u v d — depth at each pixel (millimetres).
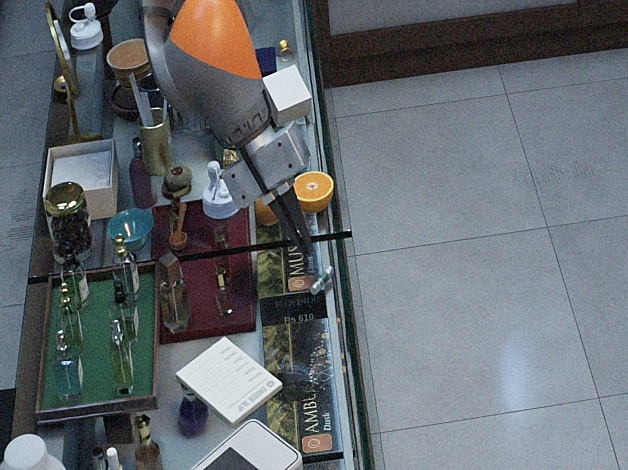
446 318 3642
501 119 4267
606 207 3908
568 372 3452
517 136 4195
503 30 4400
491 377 3468
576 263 3748
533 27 4403
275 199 2280
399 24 4384
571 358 3487
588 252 3775
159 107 2640
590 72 4410
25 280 3925
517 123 4244
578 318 3590
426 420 3384
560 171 4050
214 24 2190
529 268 3752
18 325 3786
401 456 3307
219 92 2209
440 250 3844
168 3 2280
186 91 2219
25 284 3912
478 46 4452
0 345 3733
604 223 3858
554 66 4454
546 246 3811
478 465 3261
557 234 3844
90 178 2526
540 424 3335
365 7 4347
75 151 2589
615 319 3573
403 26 4378
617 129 4173
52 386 2187
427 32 4384
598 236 3820
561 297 3655
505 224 3898
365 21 4370
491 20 4381
